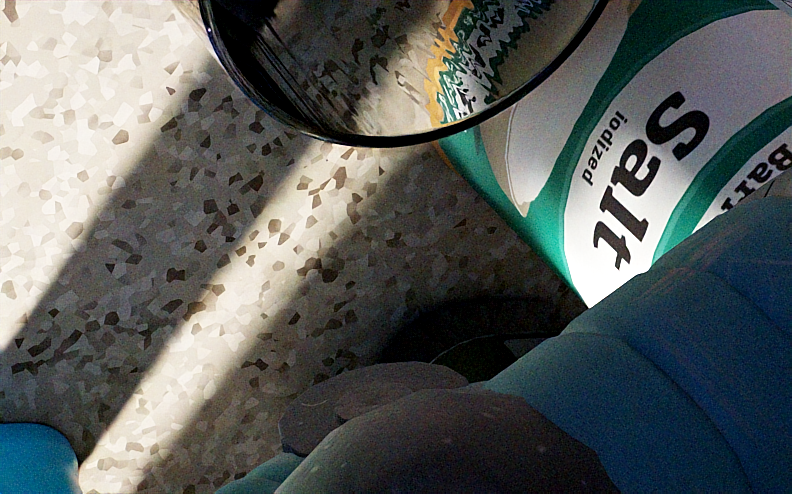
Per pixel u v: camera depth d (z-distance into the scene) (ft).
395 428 0.342
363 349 1.689
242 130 1.534
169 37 1.467
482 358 1.635
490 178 1.515
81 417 1.582
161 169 1.514
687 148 1.326
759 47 1.368
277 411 1.675
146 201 1.521
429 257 1.678
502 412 0.346
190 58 1.483
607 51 1.415
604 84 1.400
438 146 1.608
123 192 1.507
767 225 0.381
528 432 0.341
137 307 1.560
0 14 1.392
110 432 1.602
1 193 1.457
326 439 0.358
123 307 1.554
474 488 0.329
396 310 1.687
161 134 1.501
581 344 0.364
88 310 1.540
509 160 1.473
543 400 0.352
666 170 1.330
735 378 0.358
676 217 1.310
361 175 1.607
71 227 1.499
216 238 1.567
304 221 1.600
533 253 1.731
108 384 1.580
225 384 1.636
